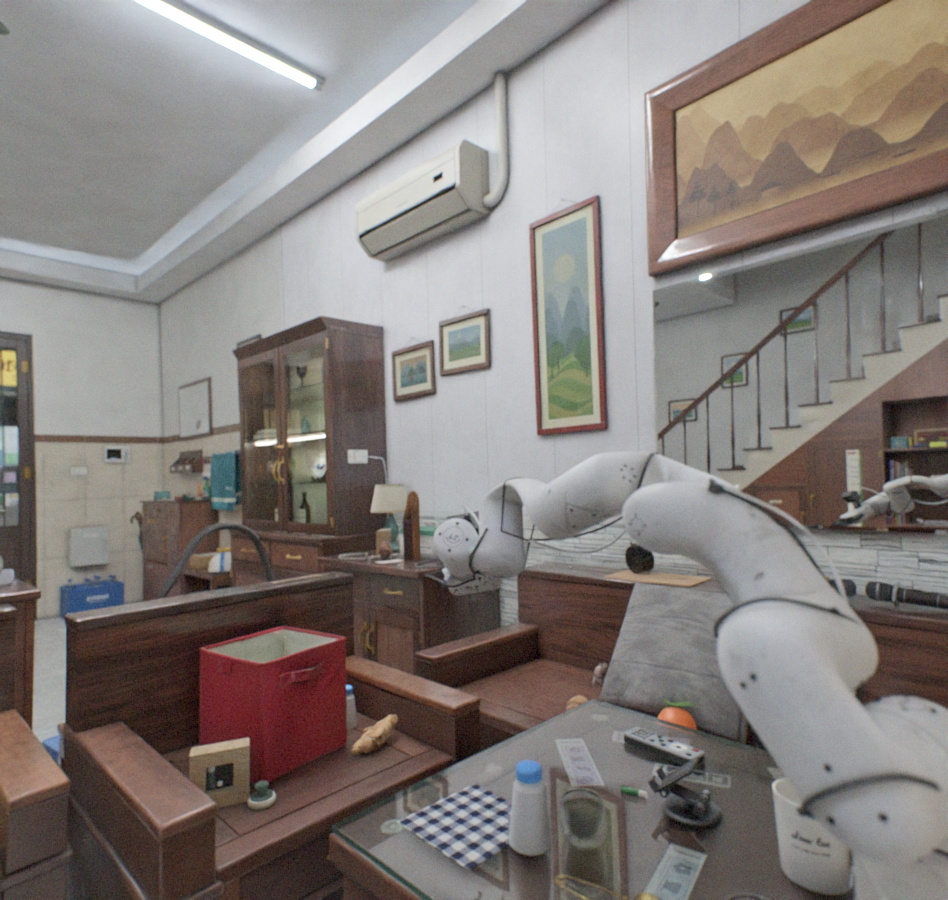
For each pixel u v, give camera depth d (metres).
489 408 2.906
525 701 1.958
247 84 3.224
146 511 5.557
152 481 6.069
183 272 5.293
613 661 1.889
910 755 0.490
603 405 2.429
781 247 1.983
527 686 2.093
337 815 1.363
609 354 2.432
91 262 5.695
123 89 3.266
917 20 1.747
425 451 3.247
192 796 1.214
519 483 0.967
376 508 3.194
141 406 6.034
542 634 2.394
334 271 3.870
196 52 2.996
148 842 1.164
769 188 2.002
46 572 5.473
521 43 2.635
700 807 0.972
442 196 2.865
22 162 3.981
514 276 2.789
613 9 2.425
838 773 0.496
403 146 3.360
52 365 5.565
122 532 5.877
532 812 0.903
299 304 4.188
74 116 3.499
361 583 2.854
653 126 2.257
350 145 3.362
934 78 1.717
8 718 1.685
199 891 1.160
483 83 2.880
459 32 2.676
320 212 3.980
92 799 1.434
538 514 0.891
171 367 5.975
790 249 1.964
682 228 2.207
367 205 3.276
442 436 3.149
